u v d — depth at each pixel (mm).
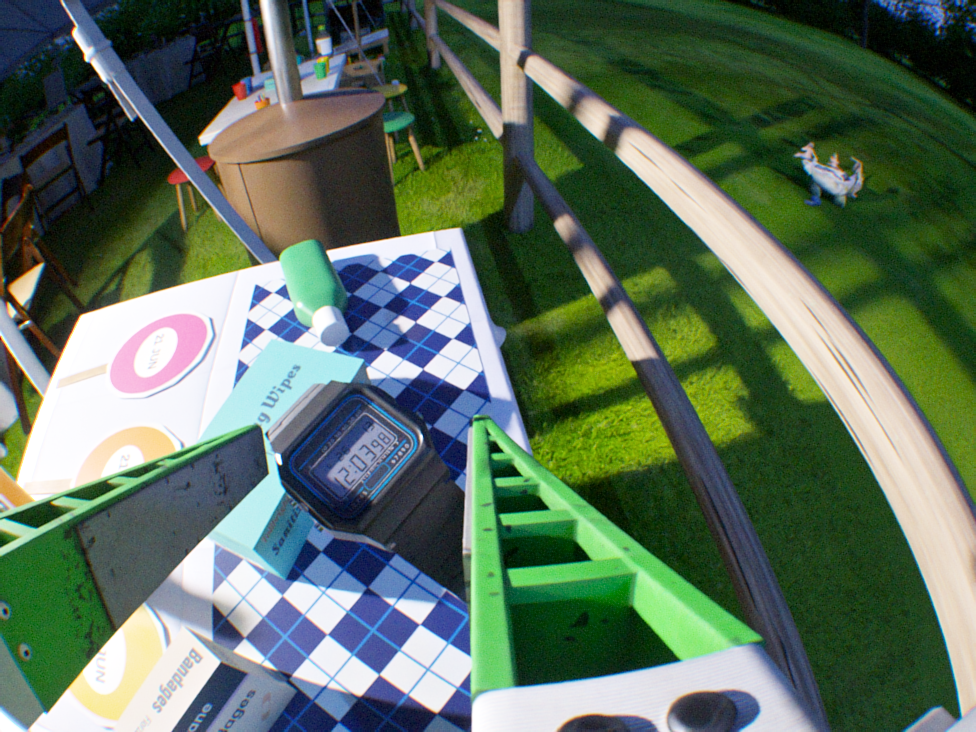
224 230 2191
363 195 1098
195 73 5554
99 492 68
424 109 3159
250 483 115
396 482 105
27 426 1304
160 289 1892
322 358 412
